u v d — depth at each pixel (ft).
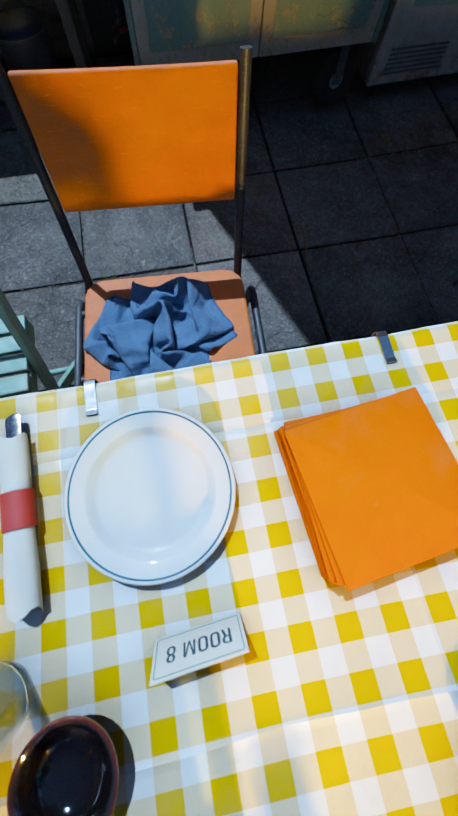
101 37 5.576
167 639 1.029
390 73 5.121
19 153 5.017
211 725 0.982
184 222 4.670
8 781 0.942
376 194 4.862
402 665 1.033
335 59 4.851
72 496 1.117
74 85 1.640
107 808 0.856
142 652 1.034
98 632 1.049
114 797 0.858
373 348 1.362
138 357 2.249
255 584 1.095
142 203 2.115
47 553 1.117
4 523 1.067
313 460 1.095
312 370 1.332
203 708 0.994
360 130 5.252
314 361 1.341
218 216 4.709
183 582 1.095
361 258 4.513
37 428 1.248
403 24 4.621
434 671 1.030
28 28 5.007
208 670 1.021
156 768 0.952
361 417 1.142
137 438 1.213
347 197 4.841
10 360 2.380
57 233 4.584
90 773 0.926
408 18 4.572
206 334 2.332
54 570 1.102
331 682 1.016
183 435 1.199
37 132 1.771
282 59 5.739
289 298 4.303
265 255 4.534
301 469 1.085
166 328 2.243
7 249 4.488
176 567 1.055
